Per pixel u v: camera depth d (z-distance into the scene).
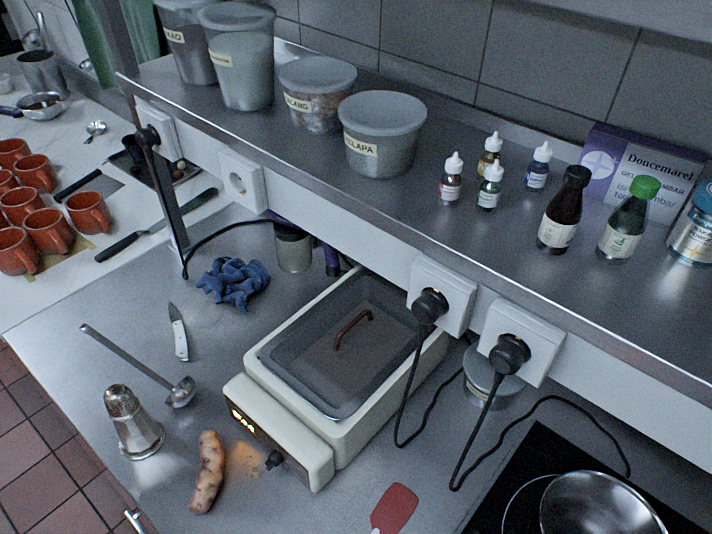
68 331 1.051
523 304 0.557
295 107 0.754
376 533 0.764
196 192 1.415
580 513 0.726
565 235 0.558
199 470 0.805
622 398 0.539
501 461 0.855
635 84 0.638
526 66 0.719
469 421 0.909
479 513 0.731
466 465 0.850
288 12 0.975
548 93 0.719
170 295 1.128
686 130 0.627
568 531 0.708
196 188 1.429
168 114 0.894
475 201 0.657
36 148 1.578
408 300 0.664
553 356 0.542
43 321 1.070
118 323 1.068
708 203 0.523
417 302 0.607
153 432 0.852
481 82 0.779
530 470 0.777
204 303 1.111
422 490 0.819
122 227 1.300
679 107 0.619
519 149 0.753
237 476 0.833
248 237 1.275
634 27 0.606
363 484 0.825
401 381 0.849
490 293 0.589
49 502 1.666
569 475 0.689
